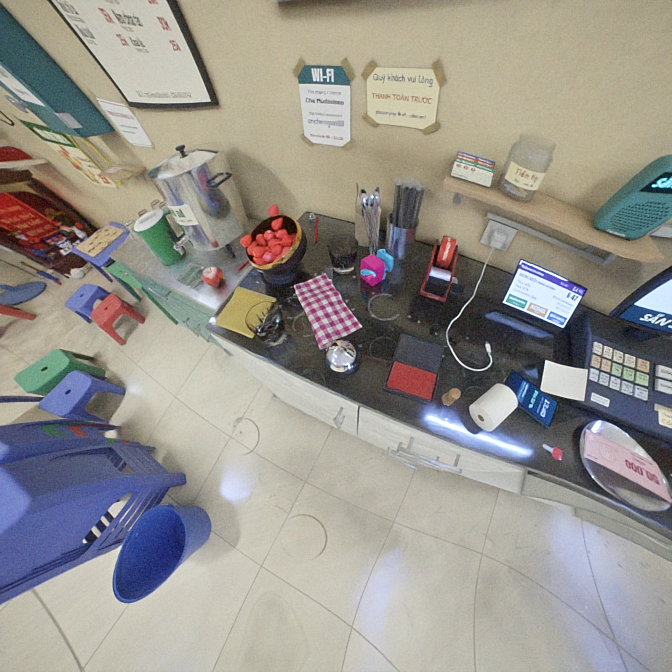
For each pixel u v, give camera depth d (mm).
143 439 1249
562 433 447
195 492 1112
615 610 848
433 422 485
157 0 463
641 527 542
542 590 861
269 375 742
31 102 772
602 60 304
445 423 483
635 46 294
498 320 610
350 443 1271
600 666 792
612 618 839
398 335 594
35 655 851
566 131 363
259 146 705
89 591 905
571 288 516
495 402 436
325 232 802
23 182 1694
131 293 1732
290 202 872
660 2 278
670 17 281
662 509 359
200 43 491
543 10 294
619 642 817
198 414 1351
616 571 895
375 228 663
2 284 1849
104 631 852
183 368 1508
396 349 566
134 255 959
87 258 1515
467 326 603
